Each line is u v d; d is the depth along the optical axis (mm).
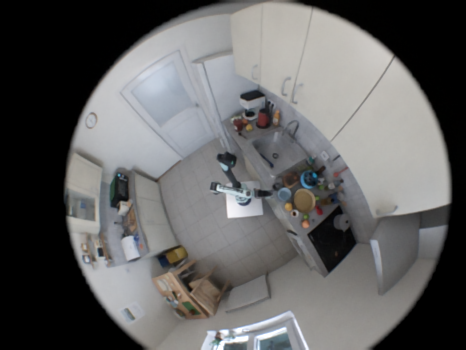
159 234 1257
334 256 859
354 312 216
